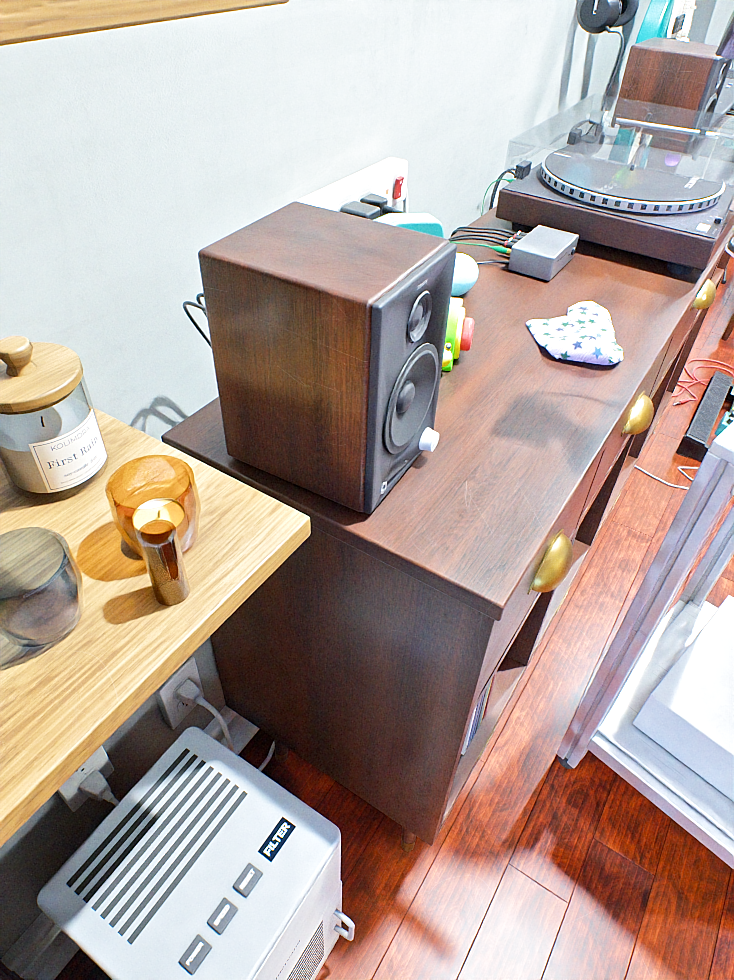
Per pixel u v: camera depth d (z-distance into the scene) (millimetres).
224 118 654
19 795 364
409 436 618
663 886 1095
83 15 225
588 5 1246
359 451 562
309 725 939
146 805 763
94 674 421
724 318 2580
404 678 713
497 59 1095
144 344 682
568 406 760
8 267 527
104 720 400
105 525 517
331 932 946
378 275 499
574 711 1323
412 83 911
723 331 2502
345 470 586
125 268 624
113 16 234
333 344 506
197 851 728
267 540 510
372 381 511
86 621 450
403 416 606
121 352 660
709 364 2322
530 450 698
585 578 1580
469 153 1144
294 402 568
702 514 773
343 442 566
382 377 515
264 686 950
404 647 677
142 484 552
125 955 657
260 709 1013
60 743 387
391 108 891
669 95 1301
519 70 1183
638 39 1469
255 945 666
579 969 1007
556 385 791
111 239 598
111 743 922
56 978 978
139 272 640
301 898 700
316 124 775
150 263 647
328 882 783
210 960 656
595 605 1522
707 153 1887
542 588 716
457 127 1070
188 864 719
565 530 802
